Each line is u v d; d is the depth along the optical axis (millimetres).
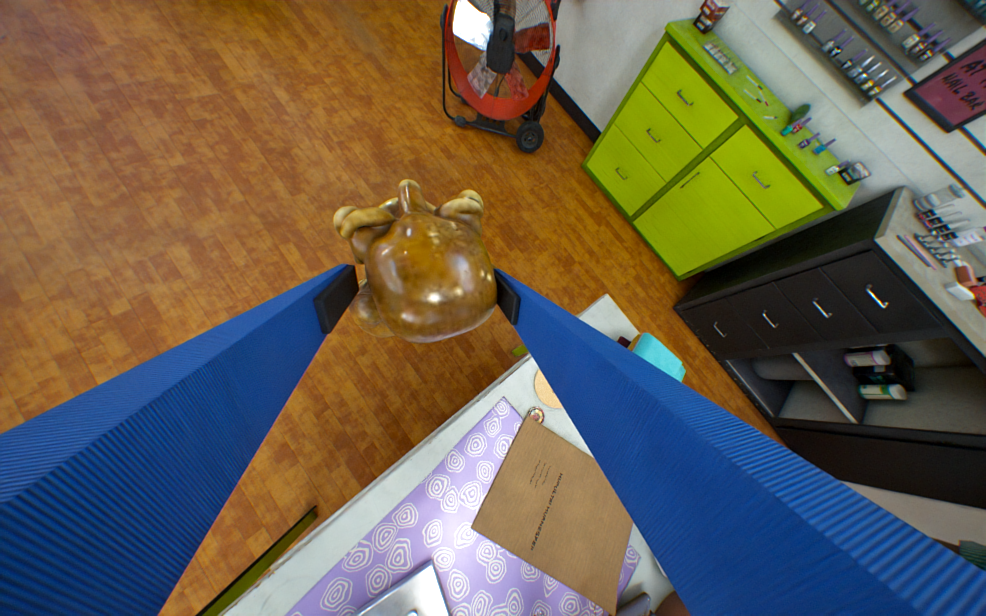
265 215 1222
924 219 1014
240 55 1449
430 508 394
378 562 359
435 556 378
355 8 1808
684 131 1339
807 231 1363
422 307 62
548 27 1245
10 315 895
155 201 1118
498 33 1269
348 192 1371
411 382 1170
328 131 1451
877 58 1005
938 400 1192
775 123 1134
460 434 437
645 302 1694
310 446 1004
